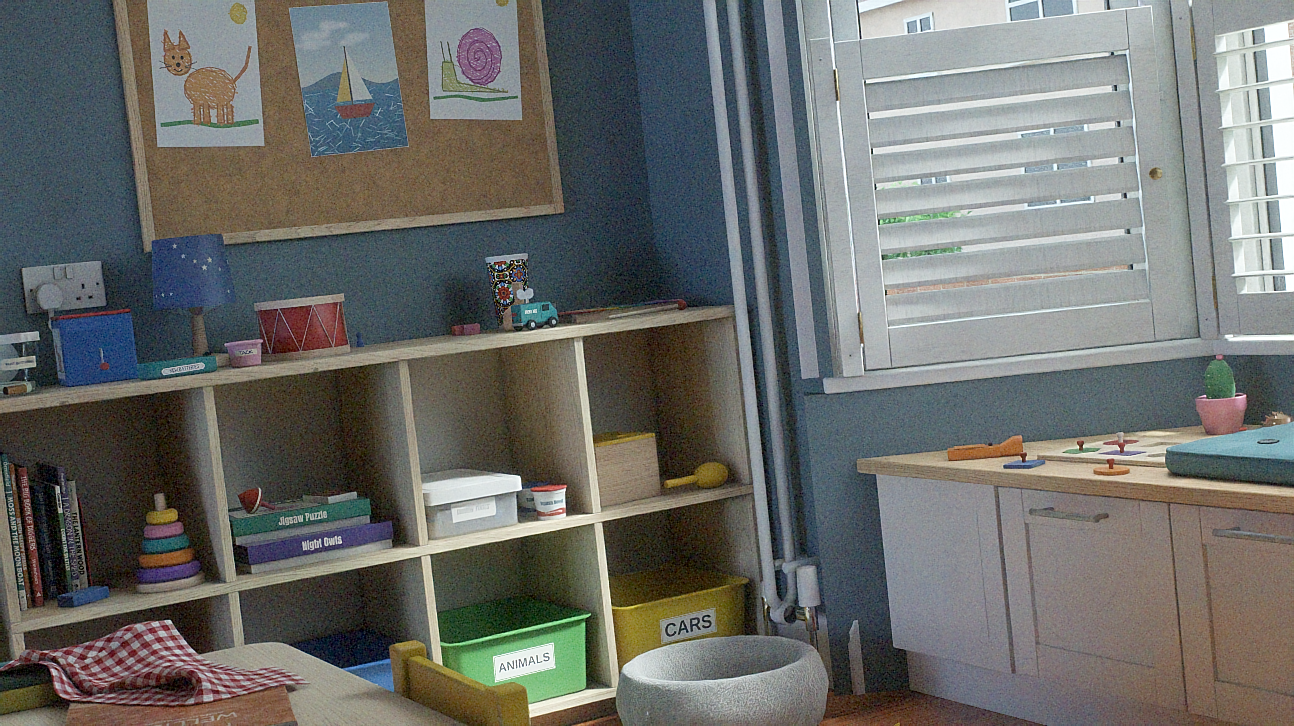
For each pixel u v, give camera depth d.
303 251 3.548
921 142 3.338
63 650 1.958
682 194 3.817
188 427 3.181
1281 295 3.158
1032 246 3.346
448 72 3.683
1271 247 3.315
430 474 3.588
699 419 3.759
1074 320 3.335
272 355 3.250
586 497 3.457
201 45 3.429
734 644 3.436
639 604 3.497
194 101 3.423
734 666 3.421
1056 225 3.332
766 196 3.537
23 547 3.044
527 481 3.581
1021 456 3.072
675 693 3.126
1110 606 2.902
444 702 1.657
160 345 3.409
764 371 3.623
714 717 3.095
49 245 3.307
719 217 3.699
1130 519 2.825
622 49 3.903
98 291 3.343
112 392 2.981
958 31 3.312
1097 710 2.990
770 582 3.511
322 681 1.812
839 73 3.333
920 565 3.314
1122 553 2.862
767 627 3.598
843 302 3.361
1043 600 3.042
